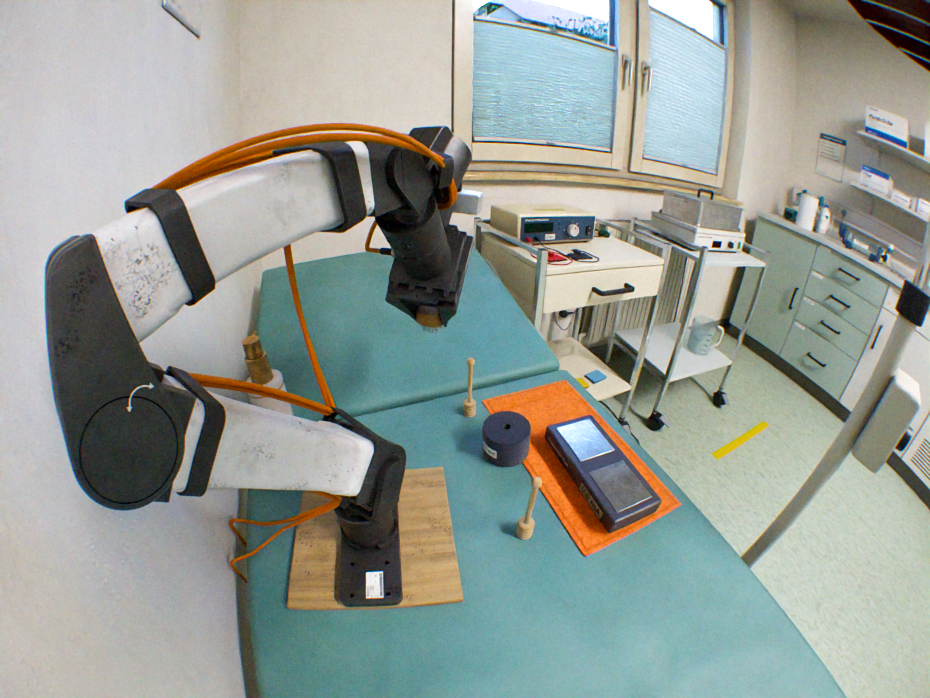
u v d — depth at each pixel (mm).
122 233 105
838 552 846
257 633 310
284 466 246
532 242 1042
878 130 852
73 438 93
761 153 1602
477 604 366
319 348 727
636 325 1797
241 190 159
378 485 350
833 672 492
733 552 390
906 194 938
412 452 558
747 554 502
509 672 300
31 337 135
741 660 265
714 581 360
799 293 1597
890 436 247
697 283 1120
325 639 319
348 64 856
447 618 351
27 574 83
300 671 283
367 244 411
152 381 127
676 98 1375
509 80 1142
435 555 407
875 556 762
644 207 1543
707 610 330
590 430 547
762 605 315
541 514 468
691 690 253
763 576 866
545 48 1095
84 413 97
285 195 185
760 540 476
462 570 402
